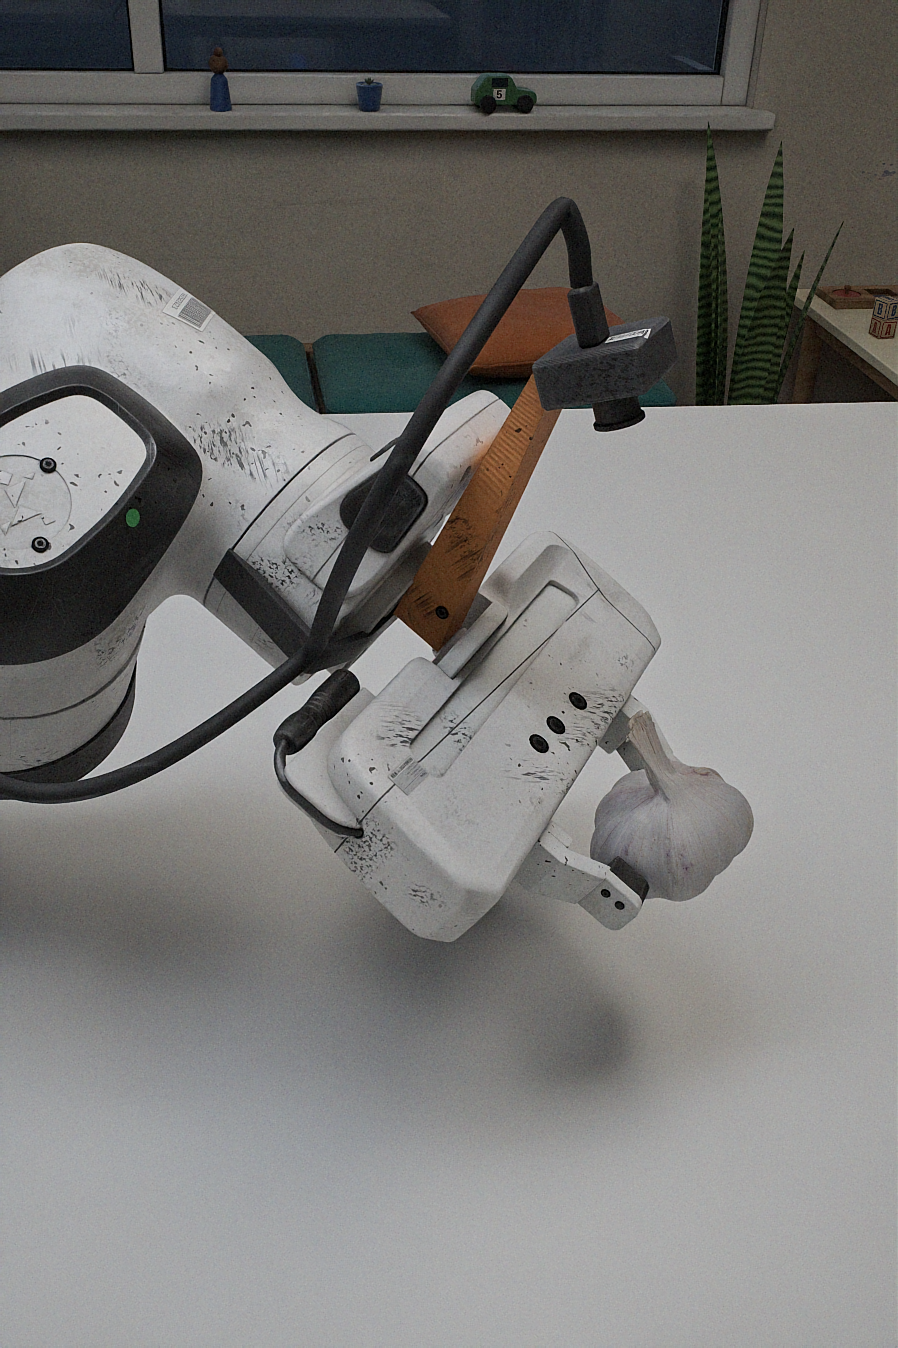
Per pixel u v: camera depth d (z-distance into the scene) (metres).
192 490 0.443
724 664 0.781
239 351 0.475
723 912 0.598
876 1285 0.443
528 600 0.521
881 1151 0.490
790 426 1.110
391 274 2.480
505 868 0.422
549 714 0.483
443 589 0.467
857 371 2.736
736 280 2.589
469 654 0.467
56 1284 0.436
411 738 0.436
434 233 2.451
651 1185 0.474
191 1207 0.462
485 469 0.435
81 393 0.431
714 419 1.119
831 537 0.931
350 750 0.419
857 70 2.406
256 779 0.673
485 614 0.477
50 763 0.506
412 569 0.472
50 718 0.461
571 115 2.329
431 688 0.457
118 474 0.423
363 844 0.423
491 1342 0.423
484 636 0.471
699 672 0.773
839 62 2.394
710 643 0.801
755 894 0.609
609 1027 0.538
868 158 2.498
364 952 0.570
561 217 0.385
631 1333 0.427
